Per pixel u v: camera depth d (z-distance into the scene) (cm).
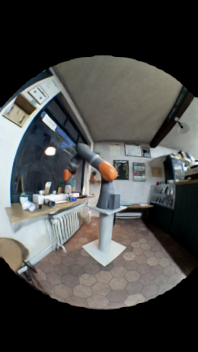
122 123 134.3
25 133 30.3
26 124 22.9
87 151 69.9
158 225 112.5
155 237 79.8
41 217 50.9
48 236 52.8
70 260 43.4
